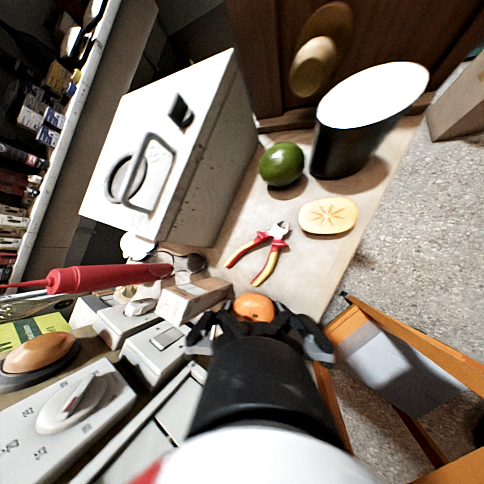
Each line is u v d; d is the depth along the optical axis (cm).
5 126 67.9
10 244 65.0
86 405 12.3
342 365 51.0
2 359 16.2
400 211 73.3
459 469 17.5
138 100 22.6
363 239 78.2
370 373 47.7
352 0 12.8
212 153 18.7
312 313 20.0
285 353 8.4
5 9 58.5
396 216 73.7
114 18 61.8
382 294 72.1
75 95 61.6
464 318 60.5
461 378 22.7
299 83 16.8
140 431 12.7
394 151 18.5
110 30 62.2
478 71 53.0
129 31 67.5
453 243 64.5
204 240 25.2
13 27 61.0
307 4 13.6
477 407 56.4
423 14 12.6
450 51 13.7
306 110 22.5
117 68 69.0
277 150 17.5
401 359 45.2
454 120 61.7
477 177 64.1
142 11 68.3
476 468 16.7
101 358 19.2
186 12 88.6
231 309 20.9
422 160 72.4
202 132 16.3
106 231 119.6
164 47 103.3
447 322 62.3
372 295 73.7
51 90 65.8
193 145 16.0
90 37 59.3
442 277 64.5
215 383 6.9
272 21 14.5
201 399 6.7
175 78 19.1
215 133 17.8
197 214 21.0
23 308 41.7
